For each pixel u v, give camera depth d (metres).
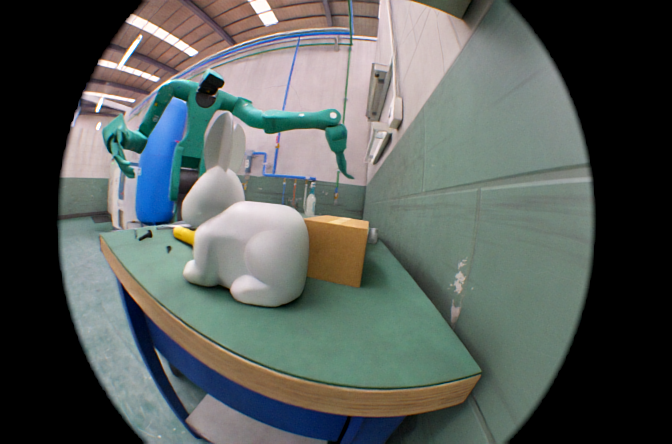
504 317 0.088
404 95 0.501
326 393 0.092
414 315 0.180
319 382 0.093
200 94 0.623
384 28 0.816
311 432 0.200
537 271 0.061
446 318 0.191
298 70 2.121
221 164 0.178
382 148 0.933
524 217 0.084
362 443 0.128
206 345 0.105
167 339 0.238
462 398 0.078
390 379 0.094
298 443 0.339
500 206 0.119
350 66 2.016
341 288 0.244
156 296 0.120
